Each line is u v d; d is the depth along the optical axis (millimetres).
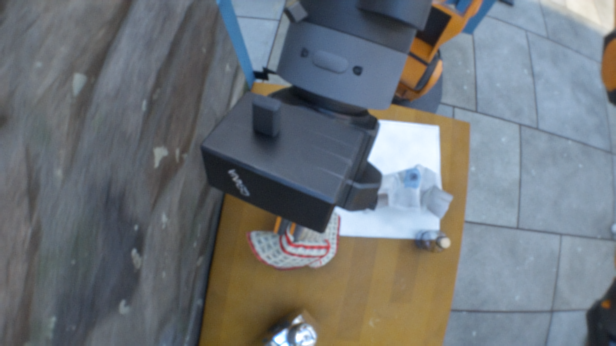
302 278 535
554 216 1416
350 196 226
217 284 531
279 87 615
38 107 139
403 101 1269
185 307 439
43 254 154
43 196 153
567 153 1498
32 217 144
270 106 130
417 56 822
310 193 128
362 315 519
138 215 282
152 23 241
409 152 584
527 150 1500
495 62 1621
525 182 1460
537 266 1357
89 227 205
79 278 193
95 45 178
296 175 131
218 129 142
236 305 523
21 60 118
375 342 507
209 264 546
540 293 1323
